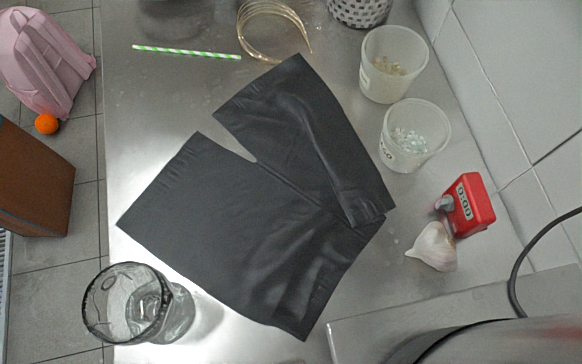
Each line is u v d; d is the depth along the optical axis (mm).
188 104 667
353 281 557
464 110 675
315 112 661
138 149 632
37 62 1377
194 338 524
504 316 423
